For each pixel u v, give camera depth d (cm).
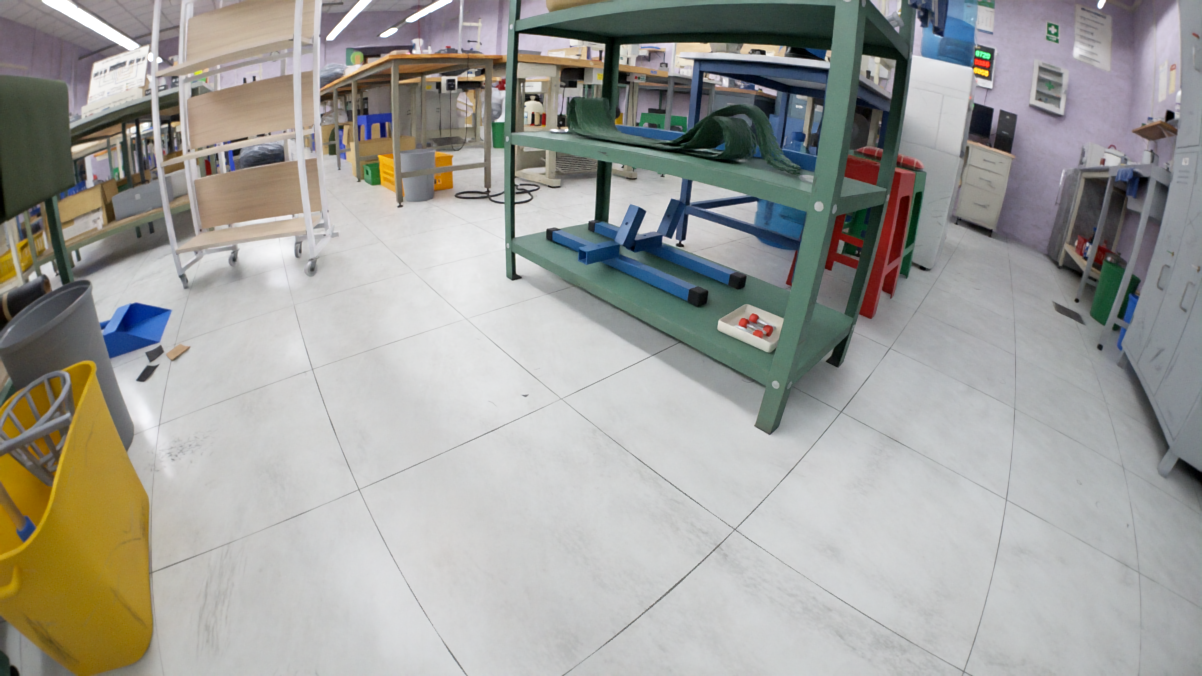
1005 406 86.3
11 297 37.9
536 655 40.4
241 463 55.7
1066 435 74.5
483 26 827.0
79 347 36.0
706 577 51.5
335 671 32.8
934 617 42.4
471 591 46.7
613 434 75.6
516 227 179.6
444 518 56.0
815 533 57.7
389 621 40.5
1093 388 93.9
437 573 48.0
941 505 60.7
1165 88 110.7
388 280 125.4
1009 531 53.2
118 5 252.2
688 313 92.0
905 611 44.2
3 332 21.9
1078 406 85.3
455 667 37.4
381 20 957.6
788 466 70.4
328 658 33.9
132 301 97.7
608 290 99.6
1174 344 64.0
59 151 41.3
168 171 173.3
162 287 109.5
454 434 71.6
